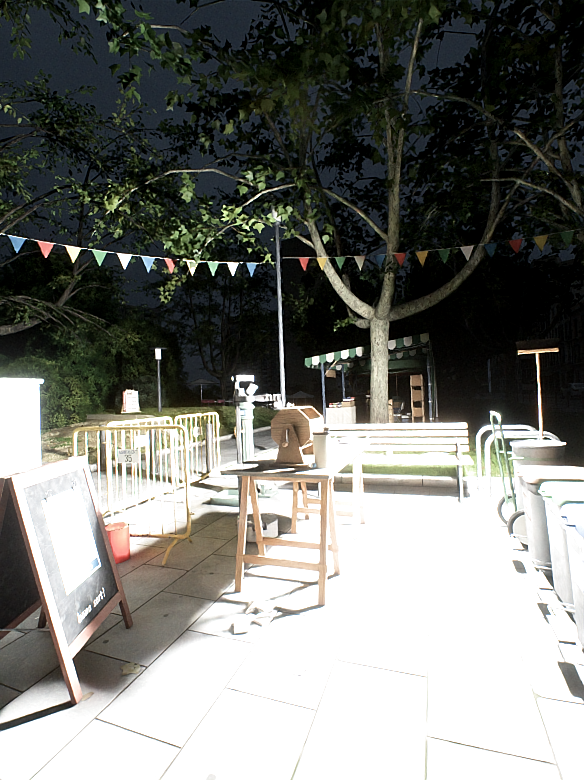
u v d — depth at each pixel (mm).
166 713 1439
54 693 1548
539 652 1690
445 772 1163
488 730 1304
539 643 1751
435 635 1857
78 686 1518
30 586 1839
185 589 2415
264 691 1539
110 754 1265
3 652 1817
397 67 5358
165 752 1271
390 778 1154
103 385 14600
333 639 1862
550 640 1768
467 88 8727
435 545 2961
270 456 2880
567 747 1219
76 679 1519
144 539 3323
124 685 1591
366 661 1694
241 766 1214
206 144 6560
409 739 1289
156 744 1303
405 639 1837
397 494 4495
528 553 2733
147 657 1769
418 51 7000
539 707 1390
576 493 1967
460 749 1240
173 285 9271
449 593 2243
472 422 12376
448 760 1203
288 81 4776
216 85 5990
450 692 1490
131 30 3856
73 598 1655
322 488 2334
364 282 10316
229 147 9955
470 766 1178
